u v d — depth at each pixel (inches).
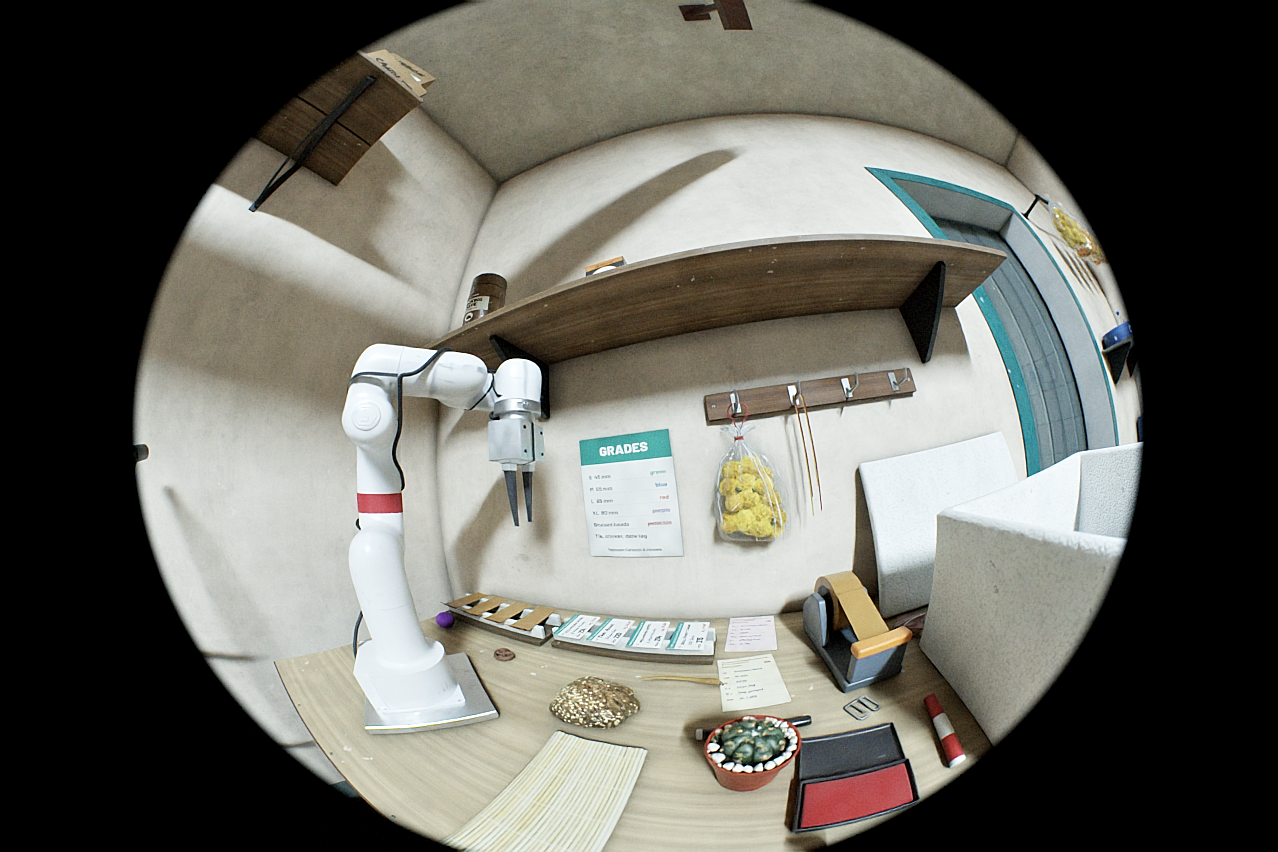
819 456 19.89
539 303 18.00
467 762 3.78
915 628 8.92
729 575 20.32
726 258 14.82
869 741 3.10
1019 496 6.48
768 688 9.53
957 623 5.37
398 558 10.24
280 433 13.27
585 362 27.54
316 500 16.04
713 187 27.29
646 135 34.76
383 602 8.41
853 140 21.66
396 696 5.79
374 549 9.12
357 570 8.20
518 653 15.02
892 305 18.48
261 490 10.40
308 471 15.83
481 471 29.46
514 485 15.46
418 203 26.82
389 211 22.33
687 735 7.04
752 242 13.65
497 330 20.55
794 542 19.30
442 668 8.83
